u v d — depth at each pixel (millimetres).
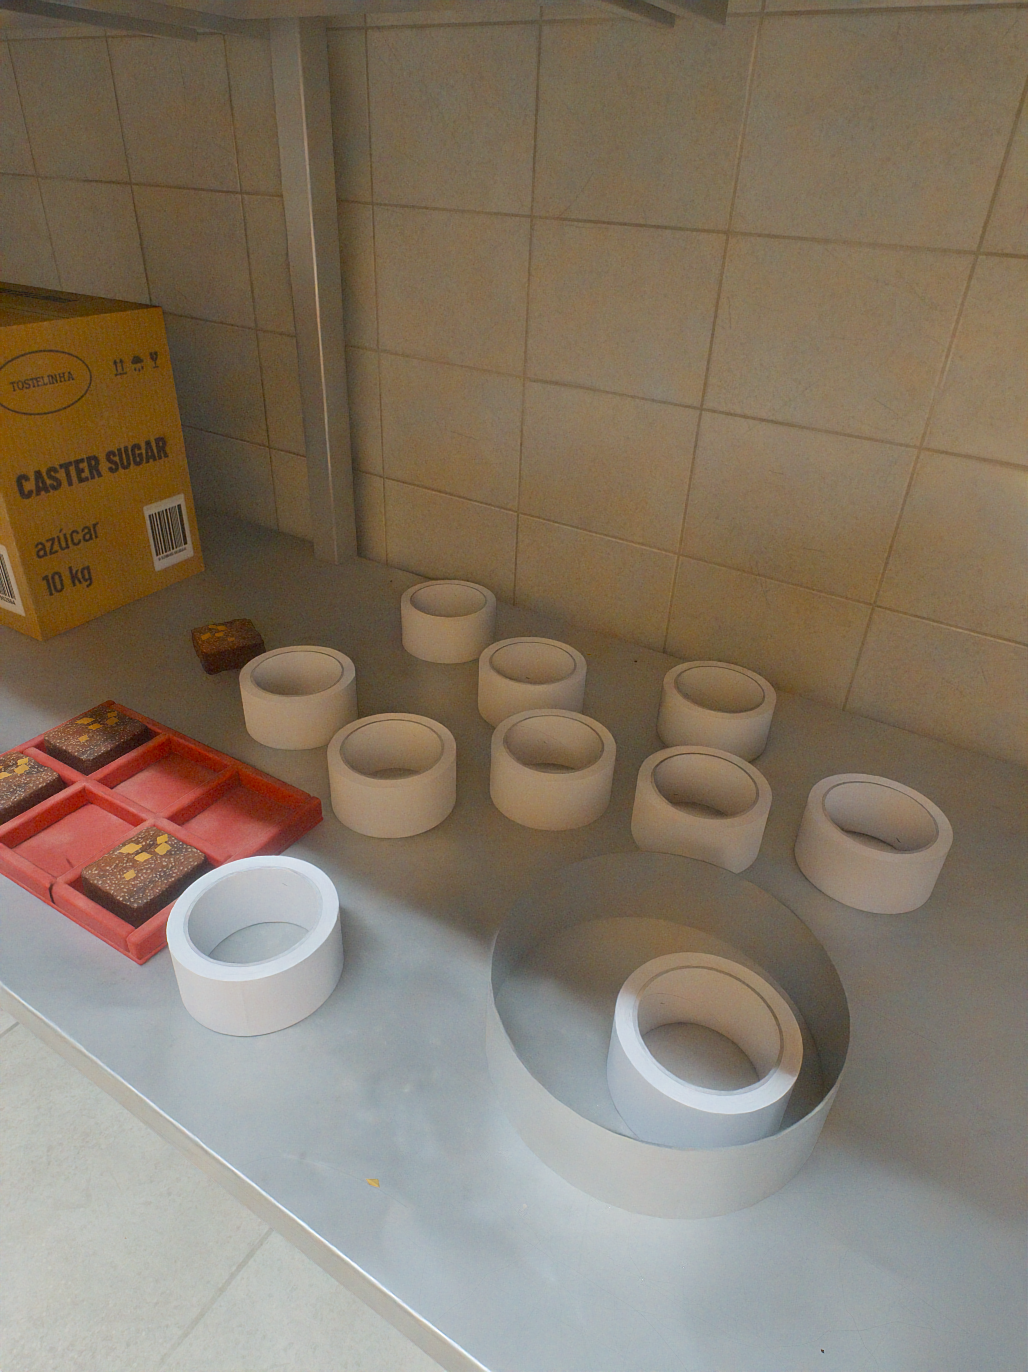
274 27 801
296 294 922
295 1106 461
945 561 754
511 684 751
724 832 600
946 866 646
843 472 768
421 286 919
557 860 633
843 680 854
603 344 837
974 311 665
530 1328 378
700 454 833
